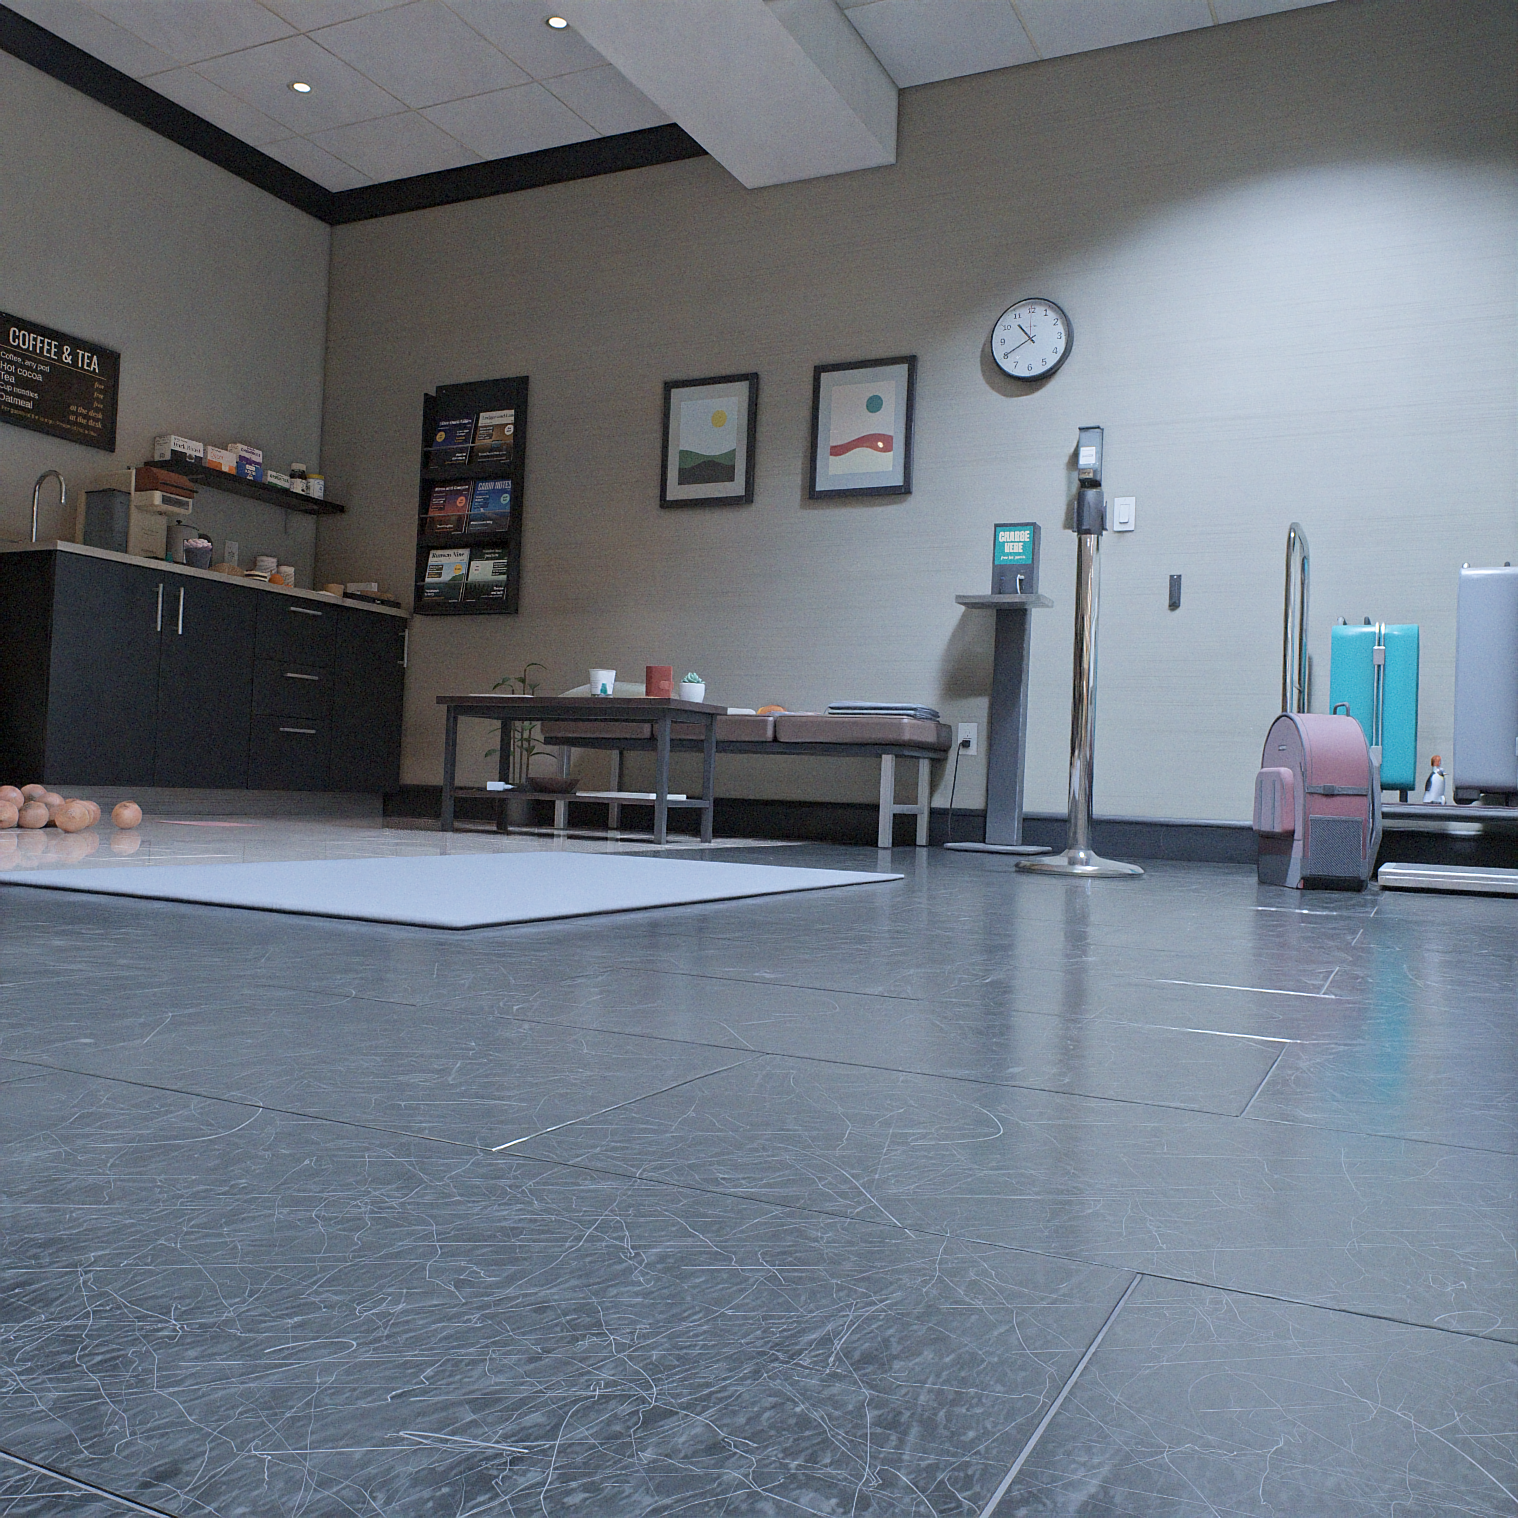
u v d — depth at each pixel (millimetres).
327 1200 572
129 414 5547
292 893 1891
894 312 5228
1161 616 4737
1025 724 4804
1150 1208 609
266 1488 340
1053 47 4922
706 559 5541
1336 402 4519
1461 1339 470
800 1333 451
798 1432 381
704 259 5609
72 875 2039
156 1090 754
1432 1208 627
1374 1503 356
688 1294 482
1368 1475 370
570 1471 355
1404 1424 403
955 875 3197
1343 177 4541
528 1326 448
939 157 5176
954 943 1692
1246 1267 535
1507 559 4279
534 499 5930
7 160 5053
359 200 6374
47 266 5207
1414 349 4423
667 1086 816
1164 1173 668
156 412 5663
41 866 2327
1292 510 4565
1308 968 1575
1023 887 2858
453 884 2223
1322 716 3293
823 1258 525
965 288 5106
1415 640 3903
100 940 1385
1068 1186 638
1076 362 4909
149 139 5602
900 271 5225
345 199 6396
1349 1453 383
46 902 1735
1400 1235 584
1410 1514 351
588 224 5871
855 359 5291
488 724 5984
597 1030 996
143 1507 332
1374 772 3239
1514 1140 767
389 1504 335
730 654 5473
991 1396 409
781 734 4777
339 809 5940
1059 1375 426
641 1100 777
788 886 2438
